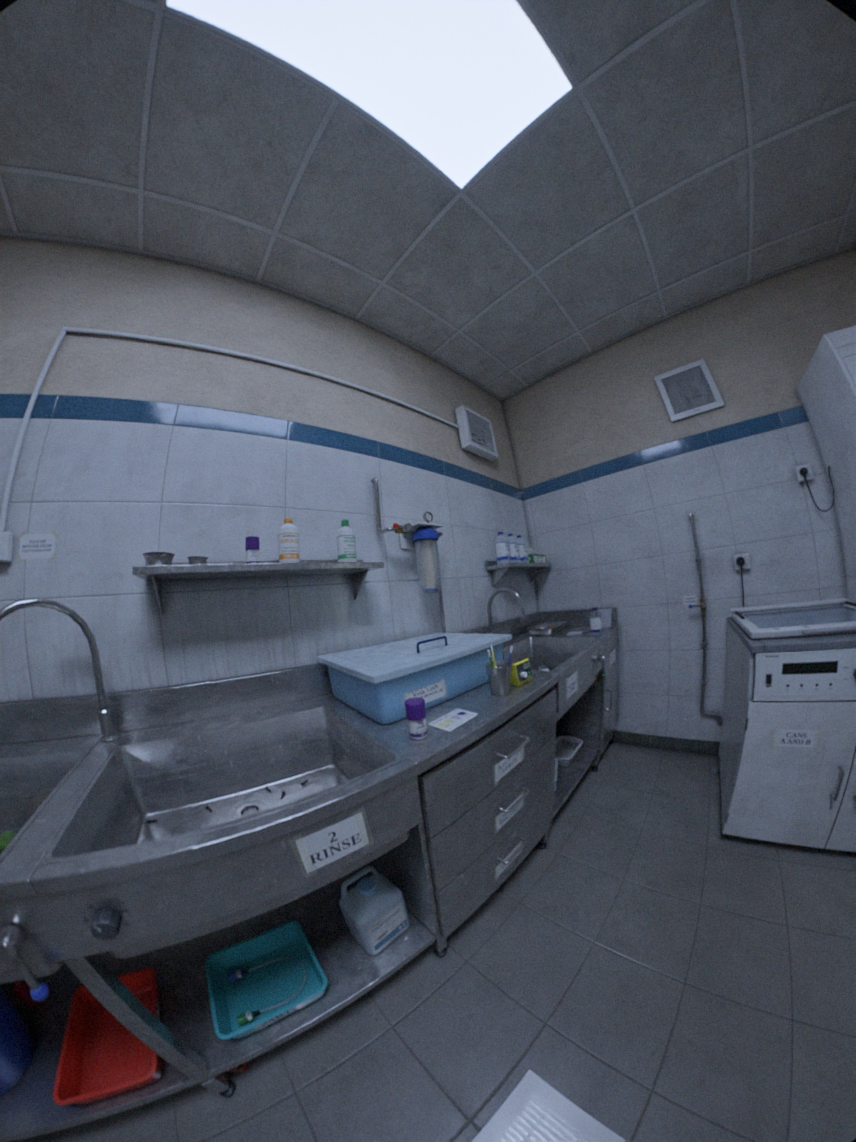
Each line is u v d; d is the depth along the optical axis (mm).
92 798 267
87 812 236
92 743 424
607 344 1430
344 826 389
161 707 621
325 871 346
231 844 268
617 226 625
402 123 313
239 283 830
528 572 2068
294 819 337
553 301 1155
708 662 1167
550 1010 259
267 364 948
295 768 756
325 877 367
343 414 1187
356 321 1280
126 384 585
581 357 1603
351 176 494
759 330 688
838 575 608
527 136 336
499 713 696
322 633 1031
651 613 1455
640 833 798
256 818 321
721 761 892
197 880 221
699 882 460
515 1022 248
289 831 327
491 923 586
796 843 334
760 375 770
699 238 526
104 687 524
